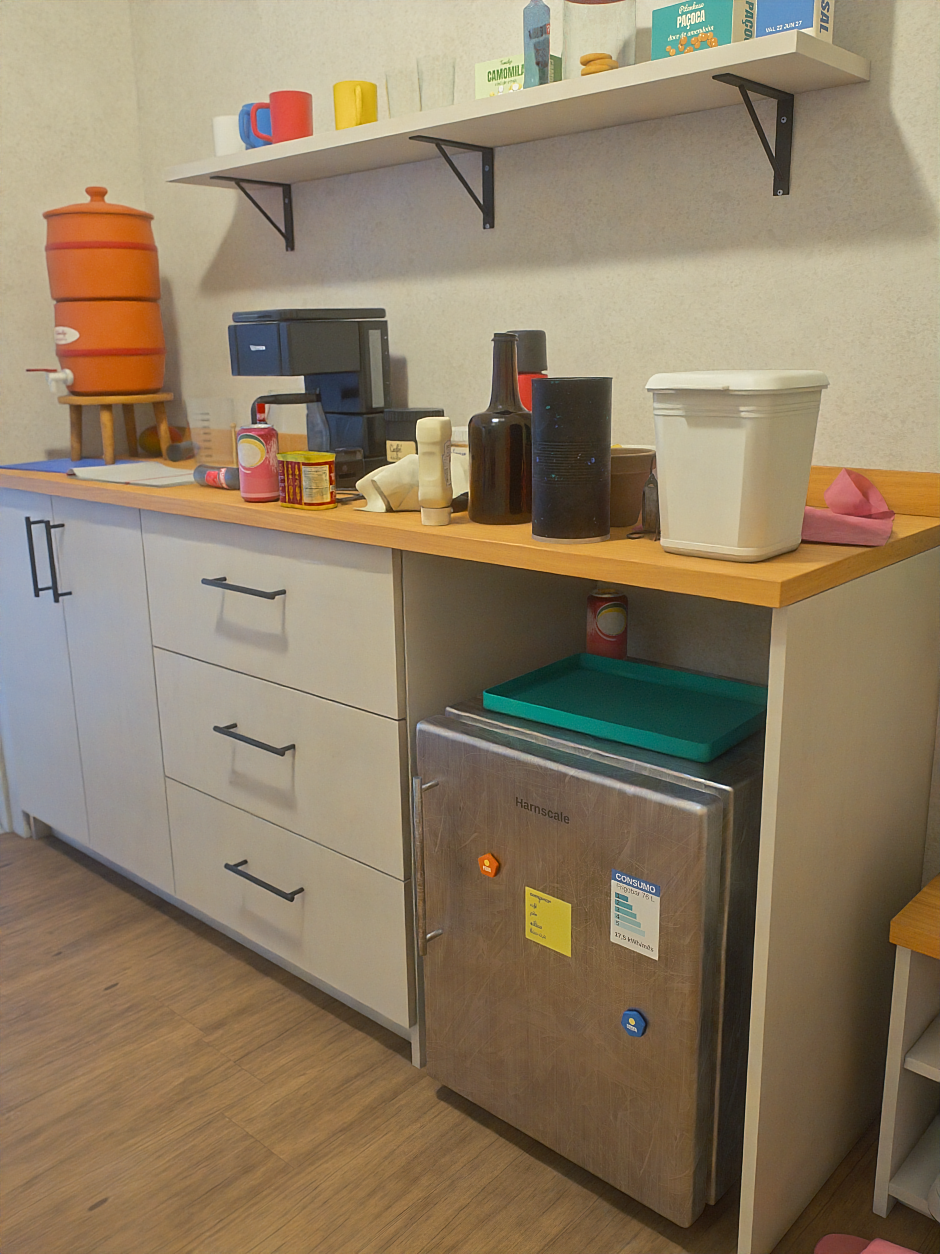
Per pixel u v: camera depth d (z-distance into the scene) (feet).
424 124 5.590
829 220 5.002
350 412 6.725
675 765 4.422
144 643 6.739
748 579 3.747
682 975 4.265
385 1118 5.424
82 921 7.361
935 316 4.772
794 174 5.070
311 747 5.770
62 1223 4.807
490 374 6.552
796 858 4.129
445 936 5.199
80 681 7.423
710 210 5.388
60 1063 5.892
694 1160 4.458
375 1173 5.063
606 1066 4.643
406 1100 5.550
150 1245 4.680
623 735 4.637
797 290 5.169
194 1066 5.846
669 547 4.153
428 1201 4.891
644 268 5.701
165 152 8.299
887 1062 4.590
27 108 7.816
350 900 5.802
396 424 6.407
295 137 6.500
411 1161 5.134
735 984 4.484
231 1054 5.940
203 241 8.196
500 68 5.546
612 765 4.476
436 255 6.657
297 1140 5.284
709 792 4.261
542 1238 4.677
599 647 5.706
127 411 8.310
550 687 5.427
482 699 5.294
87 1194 4.970
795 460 3.999
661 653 6.107
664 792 4.193
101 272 7.448
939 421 4.848
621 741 4.651
